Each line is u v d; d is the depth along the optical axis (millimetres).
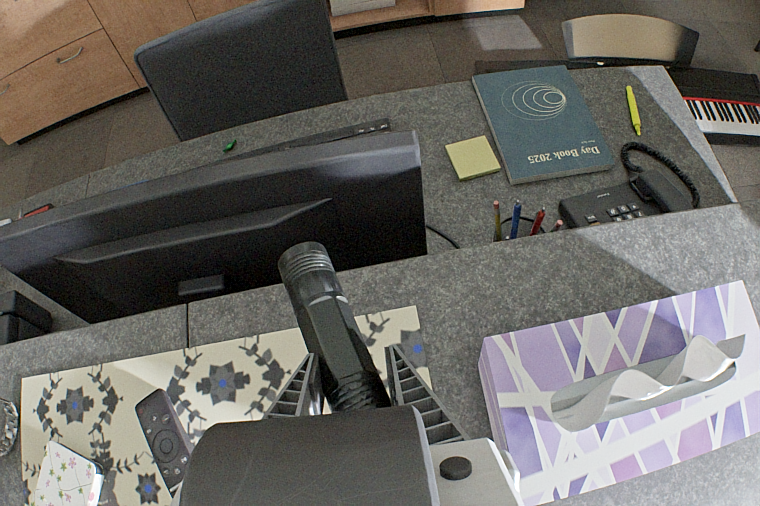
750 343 346
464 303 455
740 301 360
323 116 967
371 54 2032
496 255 470
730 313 357
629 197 823
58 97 1845
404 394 174
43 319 812
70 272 525
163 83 977
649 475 387
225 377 440
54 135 2057
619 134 913
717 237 463
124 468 412
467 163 891
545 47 2000
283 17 941
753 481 373
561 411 347
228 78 1031
